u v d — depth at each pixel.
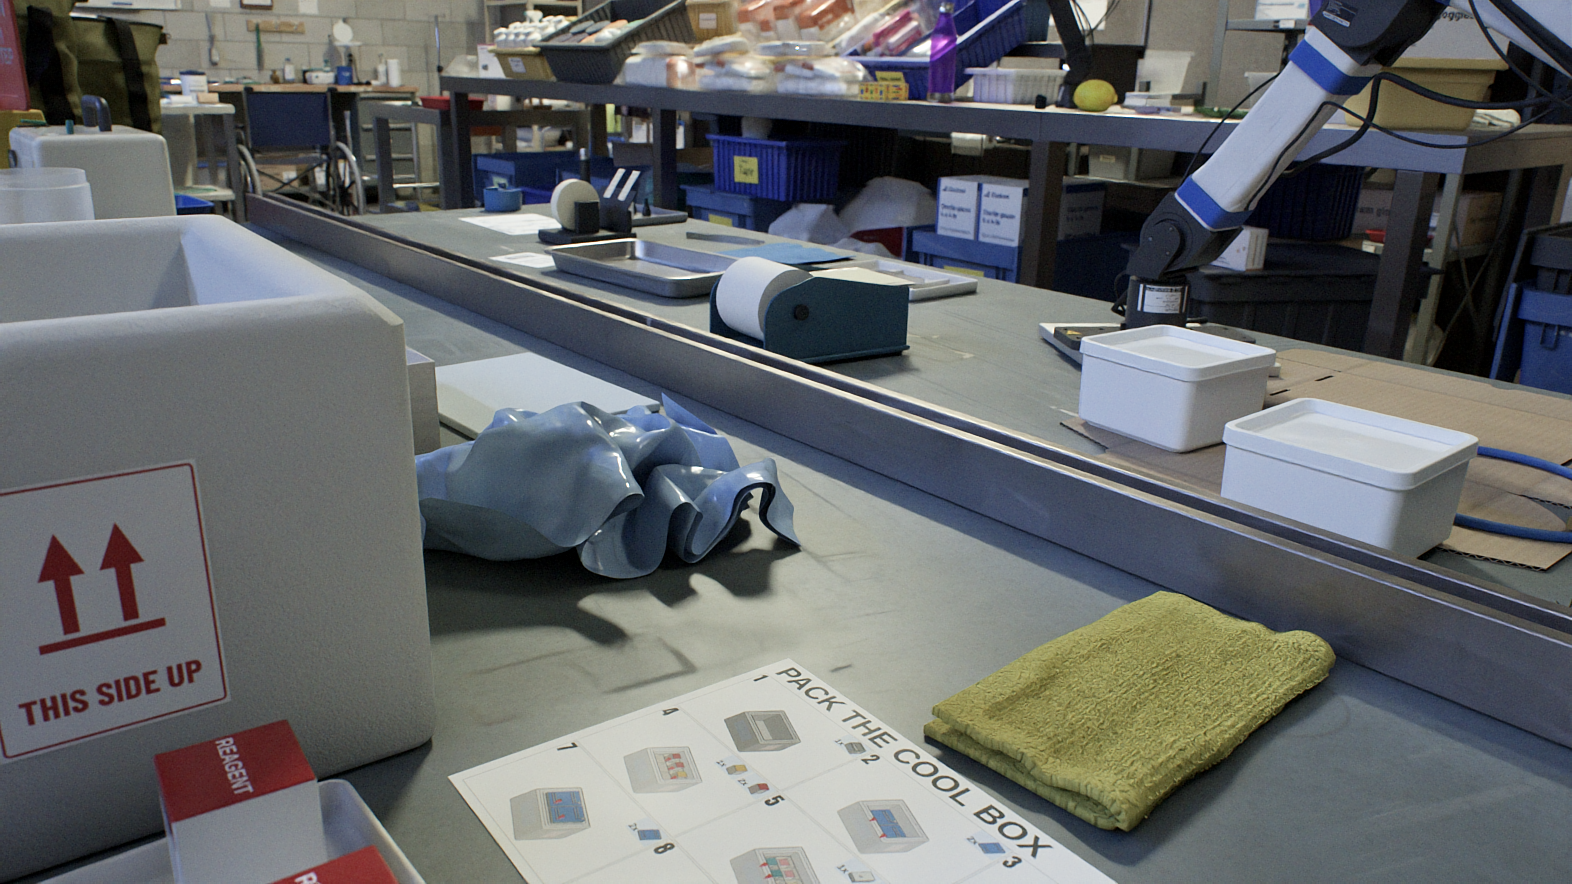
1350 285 2.392
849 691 0.556
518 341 1.221
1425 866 0.443
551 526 0.670
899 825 0.458
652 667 0.574
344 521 0.452
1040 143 2.716
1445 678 0.559
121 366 0.390
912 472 0.823
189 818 0.345
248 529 0.430
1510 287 2.098
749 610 0.636
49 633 0.399
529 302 1.238
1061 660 0.565
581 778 0.483
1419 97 2.136
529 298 1.236
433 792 0.473
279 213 1.864
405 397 0.456
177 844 0.345
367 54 9.249
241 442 0.420
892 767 0.496
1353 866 0.442
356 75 9.082
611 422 0.724
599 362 1.145
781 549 0.716
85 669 0.409
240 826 0.355
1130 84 3.348
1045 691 0.540
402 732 0.492
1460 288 4.126
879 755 0.504
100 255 0.607
